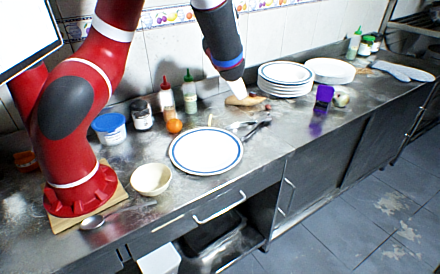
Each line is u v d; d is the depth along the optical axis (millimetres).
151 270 1133
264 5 1212
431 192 1905
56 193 698
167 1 961
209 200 869
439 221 1709
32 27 534
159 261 1164
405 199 1856
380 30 1855
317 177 1402
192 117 1131
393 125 1570
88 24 859
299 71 1286
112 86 650
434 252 1541
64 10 804
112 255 738
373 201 1844
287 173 1172
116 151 952
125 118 1085
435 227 1674
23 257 633
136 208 747
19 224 708
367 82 1394
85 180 699
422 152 2264
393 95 1275
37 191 802
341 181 1670
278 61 1424
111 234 681
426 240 1602
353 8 1589
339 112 1153
